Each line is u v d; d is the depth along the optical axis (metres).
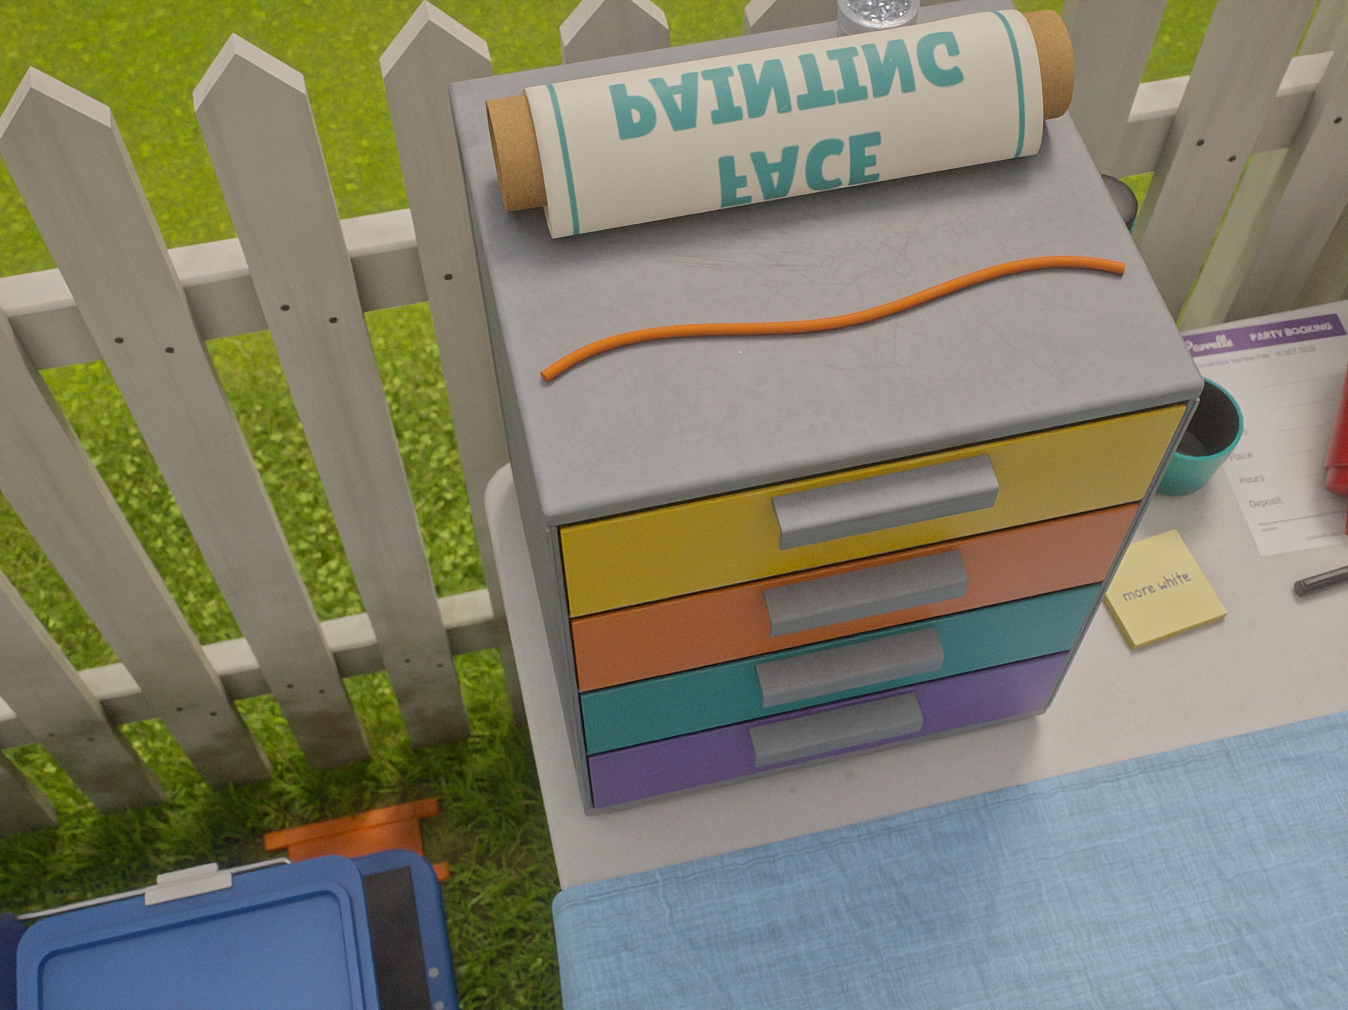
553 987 1.697
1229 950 1.017
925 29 0.799
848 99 0.785
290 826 1.808
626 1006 0.995
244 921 1.366
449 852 1.793
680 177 0.782
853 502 0.751
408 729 1.757
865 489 0.754
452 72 0.983
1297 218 1.332
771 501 0.754
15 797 1.671
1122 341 0.773
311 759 1.763
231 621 1.919
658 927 1.022
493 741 1.842
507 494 1.196
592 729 0.929
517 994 1.691
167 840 1.798
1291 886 1.040
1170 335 0.775
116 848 1.777
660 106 0.772
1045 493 0.813
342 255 1.097
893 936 1.020
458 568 1.961
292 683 1.603
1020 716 1.083
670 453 0.736
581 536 0.739
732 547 0.783
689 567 0.790
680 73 0.779
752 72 0.780
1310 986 1.006
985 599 0.906
